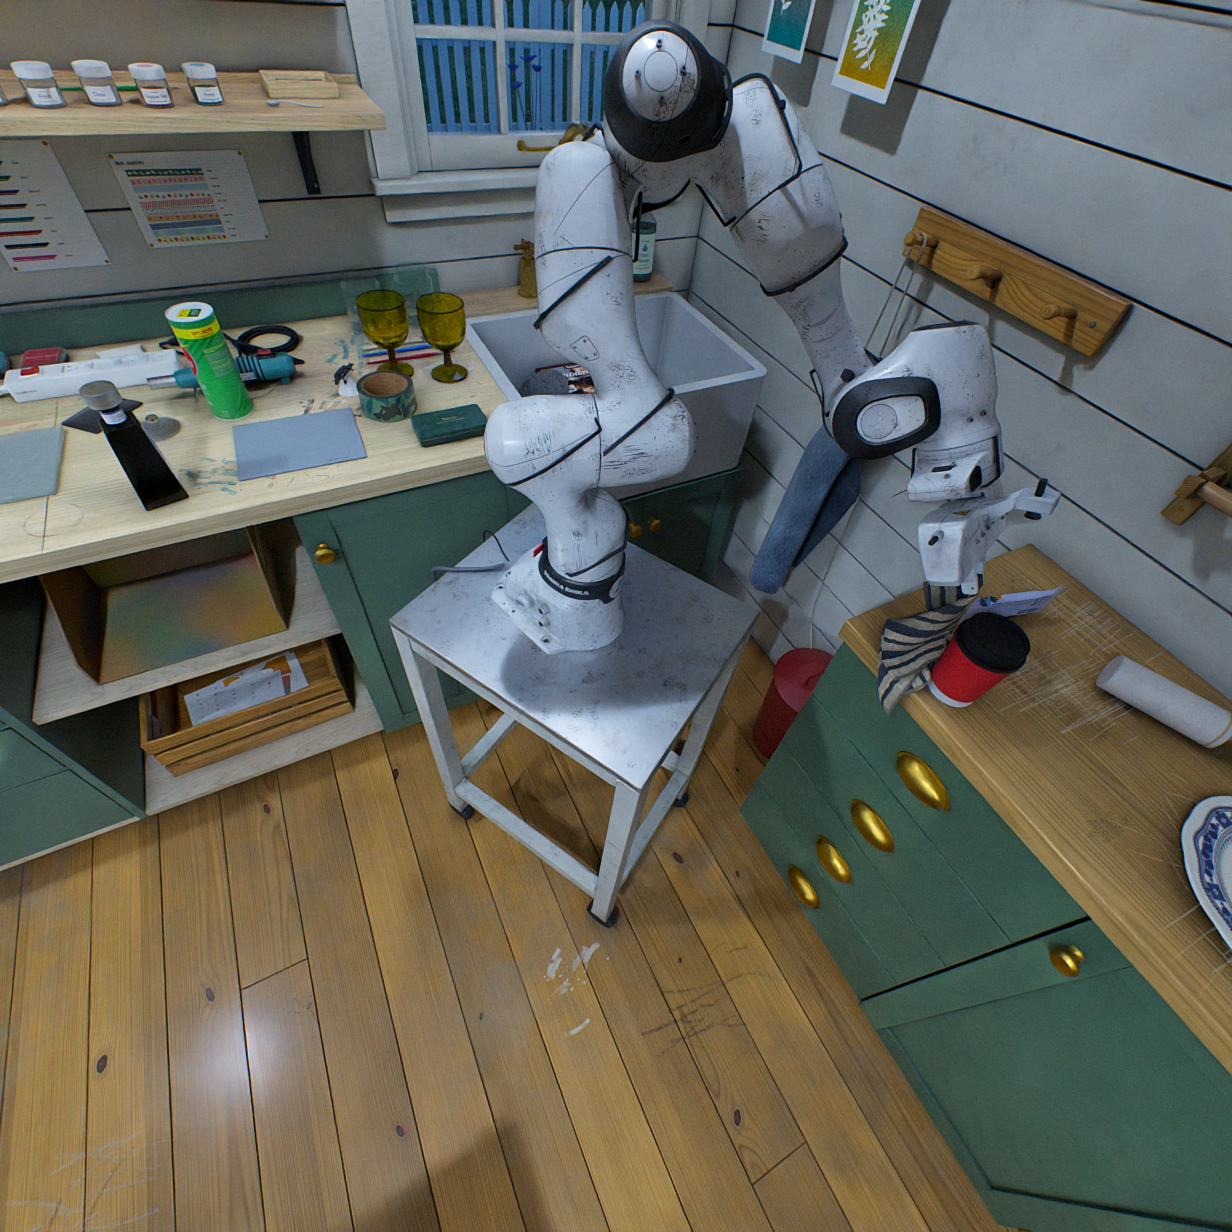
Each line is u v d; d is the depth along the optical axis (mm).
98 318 1159
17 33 897
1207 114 733
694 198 1566
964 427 663
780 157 597
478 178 1279
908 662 870
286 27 1019
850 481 1410
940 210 1055
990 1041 964
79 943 1300
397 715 1548
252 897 1387
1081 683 883
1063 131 863
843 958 1284
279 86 979
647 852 1532
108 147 1021
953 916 943
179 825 1473
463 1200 1101
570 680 896
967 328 632
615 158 624
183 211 1121
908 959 1081
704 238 1624
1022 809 745
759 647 1992
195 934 1330
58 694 1133
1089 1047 797
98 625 1228
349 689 1645
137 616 1256
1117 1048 759
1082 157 852
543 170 623
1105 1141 820
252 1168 1103
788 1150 1186
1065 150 867
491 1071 1223
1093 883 694
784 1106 1229
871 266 1202
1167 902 687
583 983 1336
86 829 1337
